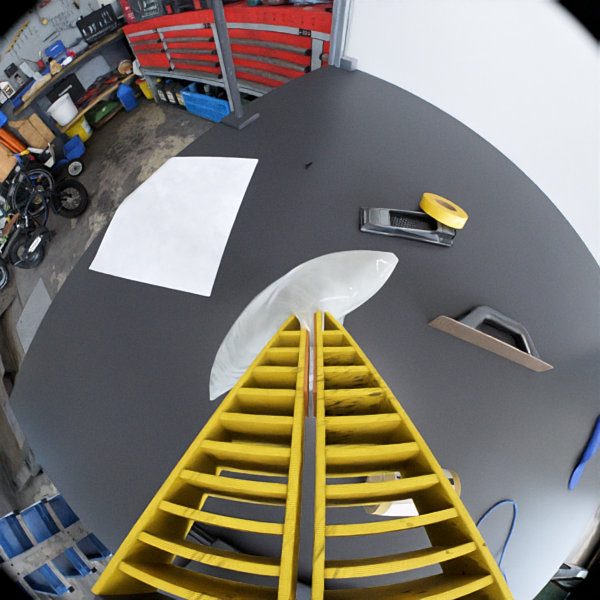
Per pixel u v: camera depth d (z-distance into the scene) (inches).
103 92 53.02
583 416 10.35
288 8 19.28
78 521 20.22
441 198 13.75
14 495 27.83
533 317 12.65
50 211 53.20
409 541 9.30
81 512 8.98
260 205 14.37
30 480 30.44
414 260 13.53
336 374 2.63
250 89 40.35
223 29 8.42
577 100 6.07
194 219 14.16
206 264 13.41
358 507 10.15
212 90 55.03
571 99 6.52
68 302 12.89
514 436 10.69
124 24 35.63
